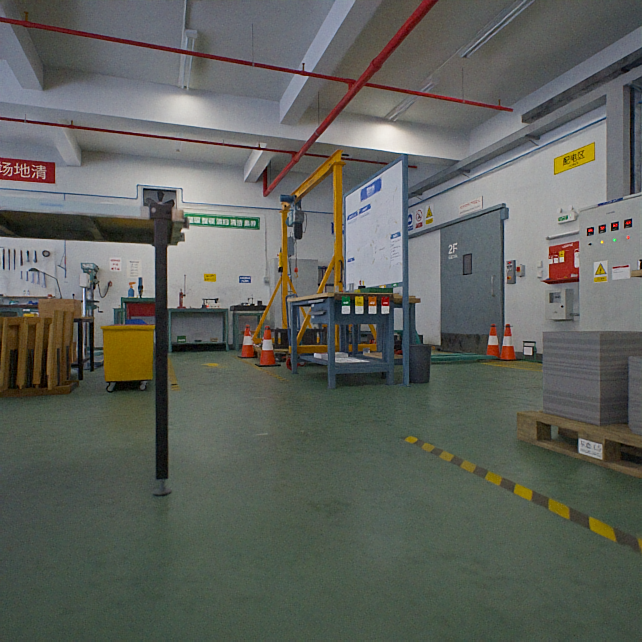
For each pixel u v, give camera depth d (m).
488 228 7.252
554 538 1.227
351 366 3.996
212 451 2.063
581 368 2.023
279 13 4.771
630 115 5.033
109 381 3.766
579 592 0.984
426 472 1.762
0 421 2.714
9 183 8.147
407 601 0.957
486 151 7.038
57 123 6.646
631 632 0.858
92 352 5.368
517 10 4.677
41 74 5.627
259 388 3.965
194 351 8.808
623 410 1.990
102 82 5.931
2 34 4.581
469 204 7.780
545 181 6.271
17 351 3.636
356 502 1.477
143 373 3.837
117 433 2.406
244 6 4.661
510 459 1.919
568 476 1.708
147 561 1.123
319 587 1.009
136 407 3.127
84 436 2.347
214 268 9.321
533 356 6.312
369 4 4.179
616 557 1.128
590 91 5.515
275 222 9.731
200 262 9.230
